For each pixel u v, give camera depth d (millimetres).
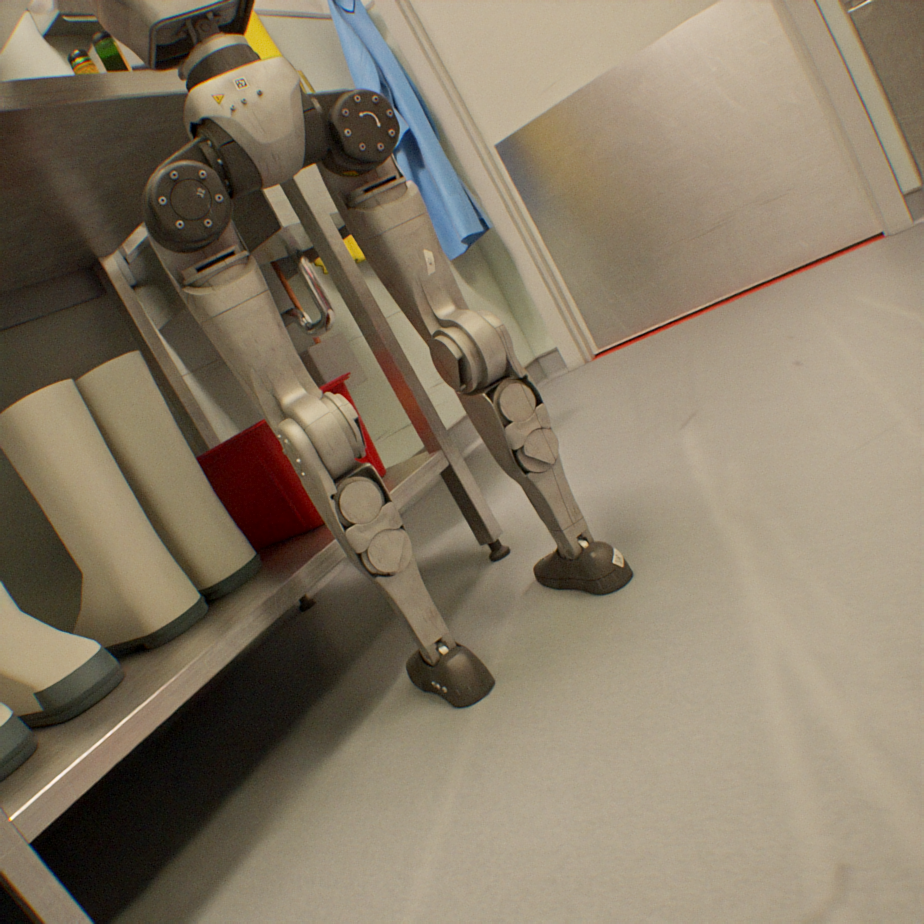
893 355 1198
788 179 2221
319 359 1816
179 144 1140
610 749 665
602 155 2461
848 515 818
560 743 712
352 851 714
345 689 1103
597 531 1174
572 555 1003
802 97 2101
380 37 2359
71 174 1019
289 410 848
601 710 728
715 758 584
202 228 787
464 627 1093
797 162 2187
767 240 2330
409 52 2537
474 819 669
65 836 1100
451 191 2405
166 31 784
